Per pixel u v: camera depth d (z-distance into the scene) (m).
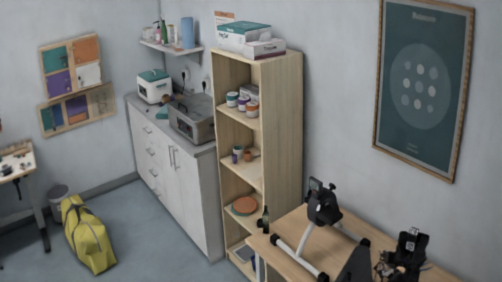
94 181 3.780
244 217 2.686
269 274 2.513
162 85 3.456
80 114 3.482
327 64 2.068
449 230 1.626
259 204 2.821
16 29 2.855
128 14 3.585
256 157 2.676
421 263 1.152
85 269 2.831
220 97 2.543
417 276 1.125
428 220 1.723
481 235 1.476
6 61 2.860
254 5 2.478
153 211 3.584
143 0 3.650
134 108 3.618
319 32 2.057
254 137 2.812
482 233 1.470
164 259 2.982
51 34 3.105
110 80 3.641
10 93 2.958
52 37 3.119
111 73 3.629
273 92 2.111
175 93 3.672
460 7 1.328
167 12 3.665
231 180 2.792
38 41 3.034
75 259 2.930
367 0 1.735
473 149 1.443
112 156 3.860
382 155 1.891
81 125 3.542
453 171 1.532
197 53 3.314
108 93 3.640
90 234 2.718
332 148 2.193
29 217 3.331
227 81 2.544
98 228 2.777
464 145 1.478
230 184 2.795
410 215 1.814
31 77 3.070
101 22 3.417
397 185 1.848
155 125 3.112
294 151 2.352
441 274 1.644
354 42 1.871
